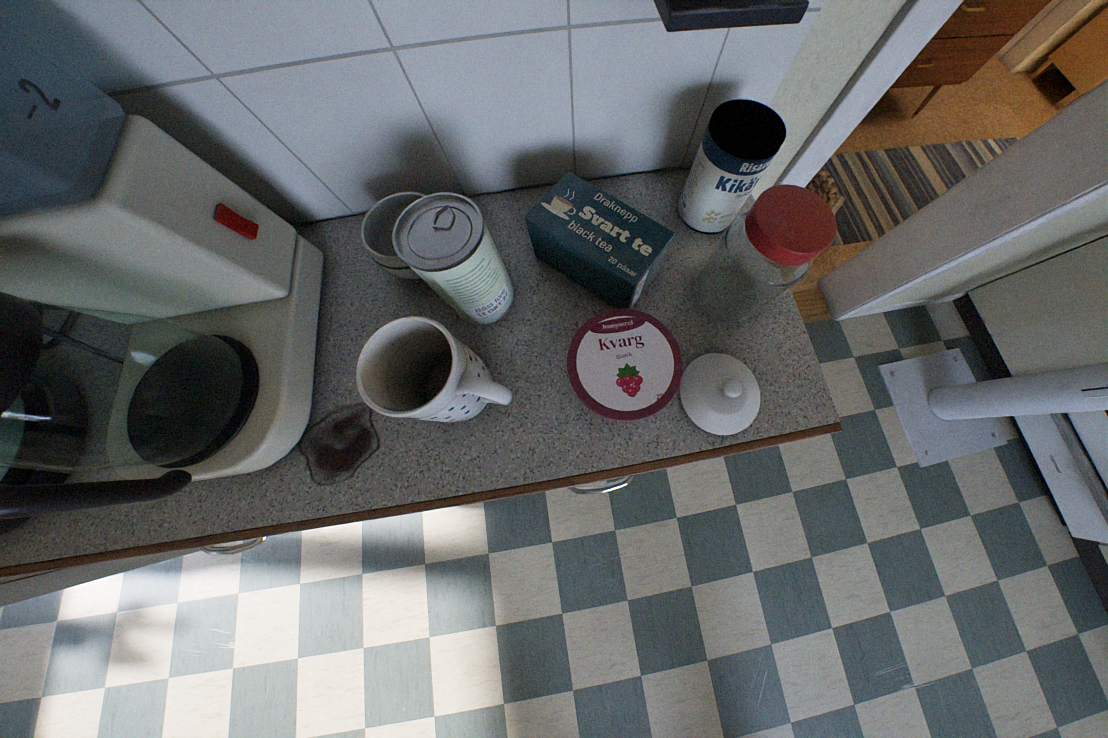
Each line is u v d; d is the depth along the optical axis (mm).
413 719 915
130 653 947
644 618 1000
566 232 274
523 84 259
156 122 229
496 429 290
